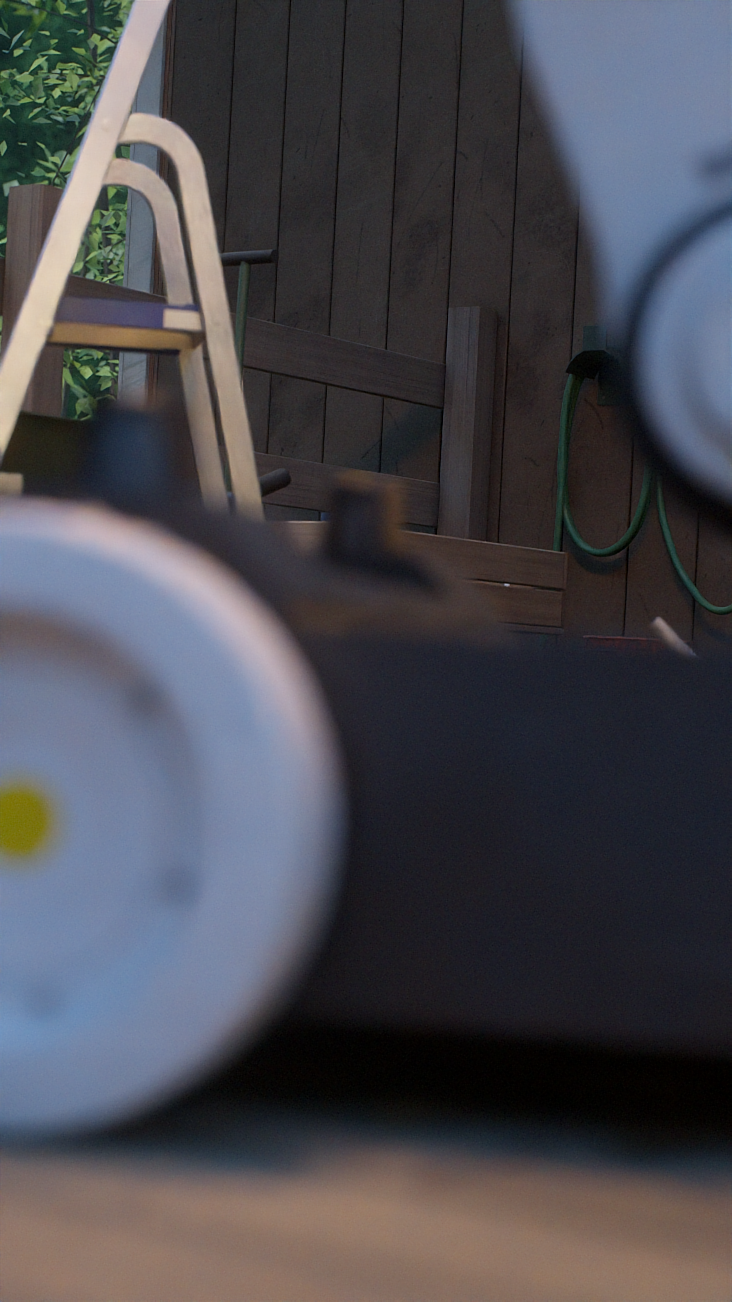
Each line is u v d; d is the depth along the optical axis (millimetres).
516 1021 797
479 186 6631
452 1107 881
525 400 6521
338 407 6881
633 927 789
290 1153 779
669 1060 1017
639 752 790
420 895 806
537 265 6514
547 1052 1024
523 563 5480
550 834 796
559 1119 868
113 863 782
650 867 788
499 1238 675
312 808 766
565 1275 636
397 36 6809
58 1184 715
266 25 7082
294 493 6036
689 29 966
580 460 6415
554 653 797
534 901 797
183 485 875
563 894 795
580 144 975
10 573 774
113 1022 763
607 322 6383
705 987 783
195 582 767
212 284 3359
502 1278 630
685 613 6219
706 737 785
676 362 924
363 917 810
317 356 6092
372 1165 766
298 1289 606
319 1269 628
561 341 6462
